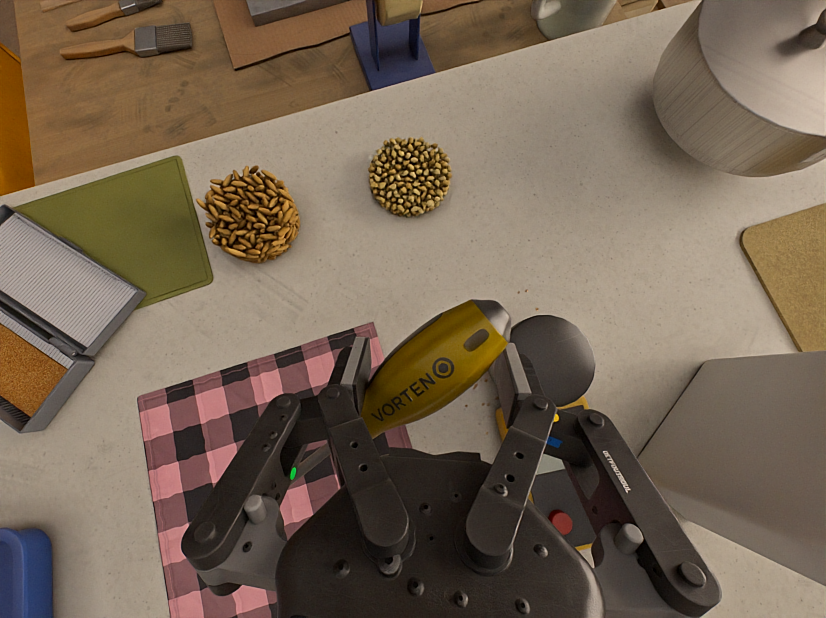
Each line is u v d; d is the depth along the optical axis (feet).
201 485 1.103
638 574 0.292
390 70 1.803
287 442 0.442
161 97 1.876
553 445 0.421
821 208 1.251
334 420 0.407
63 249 1.257
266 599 1.036
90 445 1.135
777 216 1.260
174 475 1.110
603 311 1.199
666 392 1.142
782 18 1.018
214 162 1.338
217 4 1.979
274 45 1.912
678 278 1.219
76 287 1.220
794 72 0.982
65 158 1.809
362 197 1.299
